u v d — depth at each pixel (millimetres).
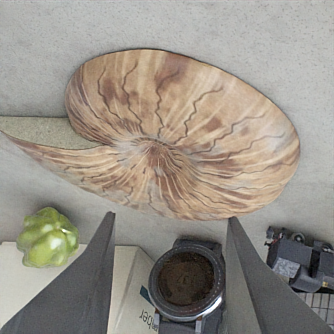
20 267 461
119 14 245
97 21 251
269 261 355
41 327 157
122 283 416
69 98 289
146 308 435
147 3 236
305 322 164
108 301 206
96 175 319
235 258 198
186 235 397
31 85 300
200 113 260
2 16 263
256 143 270
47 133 313
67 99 292
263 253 392
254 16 228
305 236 360
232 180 290
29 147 317
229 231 212
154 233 407
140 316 427
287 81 253
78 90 279
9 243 483
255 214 352
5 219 449
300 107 265
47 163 328
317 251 351
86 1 243
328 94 254
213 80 255
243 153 273
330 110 262
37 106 314
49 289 172
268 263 356
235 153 273
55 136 311
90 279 177
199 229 386
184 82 255
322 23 223
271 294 175
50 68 285
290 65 245
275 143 273
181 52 254
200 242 394
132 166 310
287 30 230
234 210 319
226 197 305
